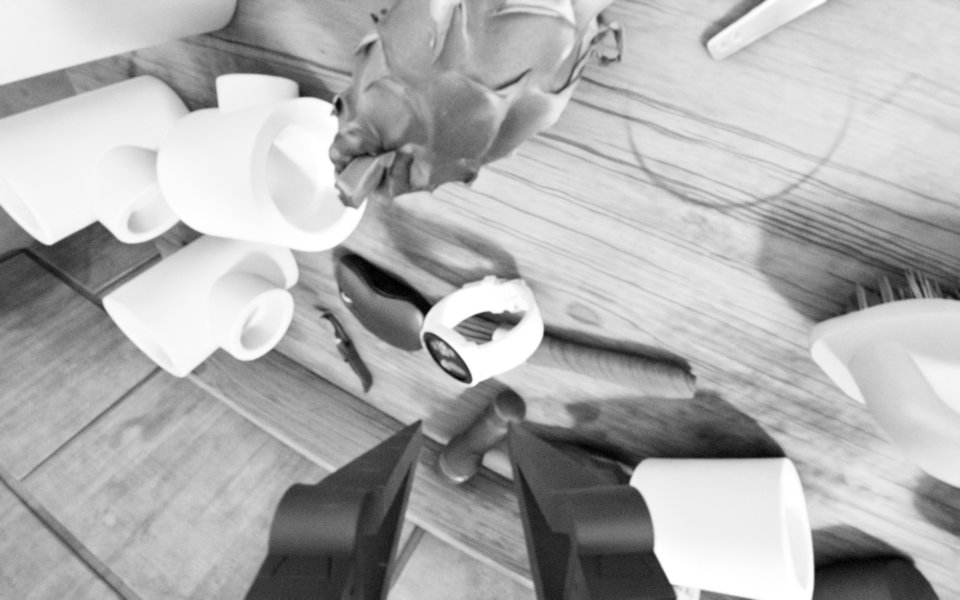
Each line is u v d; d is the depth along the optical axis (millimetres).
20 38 153
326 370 518
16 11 146
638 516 94
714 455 299
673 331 246
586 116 192
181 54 282
